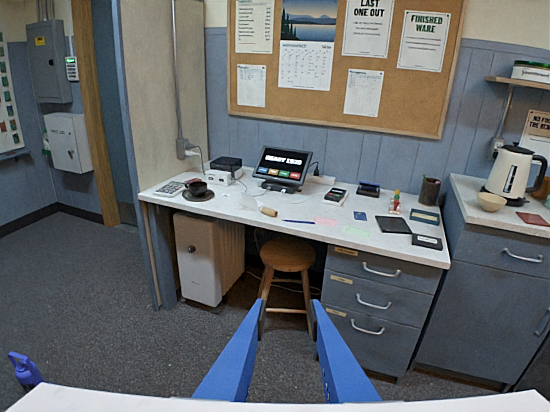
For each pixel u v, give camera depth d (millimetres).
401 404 65
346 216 1356
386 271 1182
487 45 1273
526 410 58
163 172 1607
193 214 1578
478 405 62
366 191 1600
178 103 1575
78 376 1337
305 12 1469
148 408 62
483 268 1144
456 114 1429
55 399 61
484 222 1065
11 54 2109
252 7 1542
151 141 1480
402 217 1357
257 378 1425
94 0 1936
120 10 1137
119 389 1307
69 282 1933
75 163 2284
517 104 1317
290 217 1318
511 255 1053
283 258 1564
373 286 1227
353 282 1253
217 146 1953
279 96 1679
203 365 1470
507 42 1239
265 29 1565
